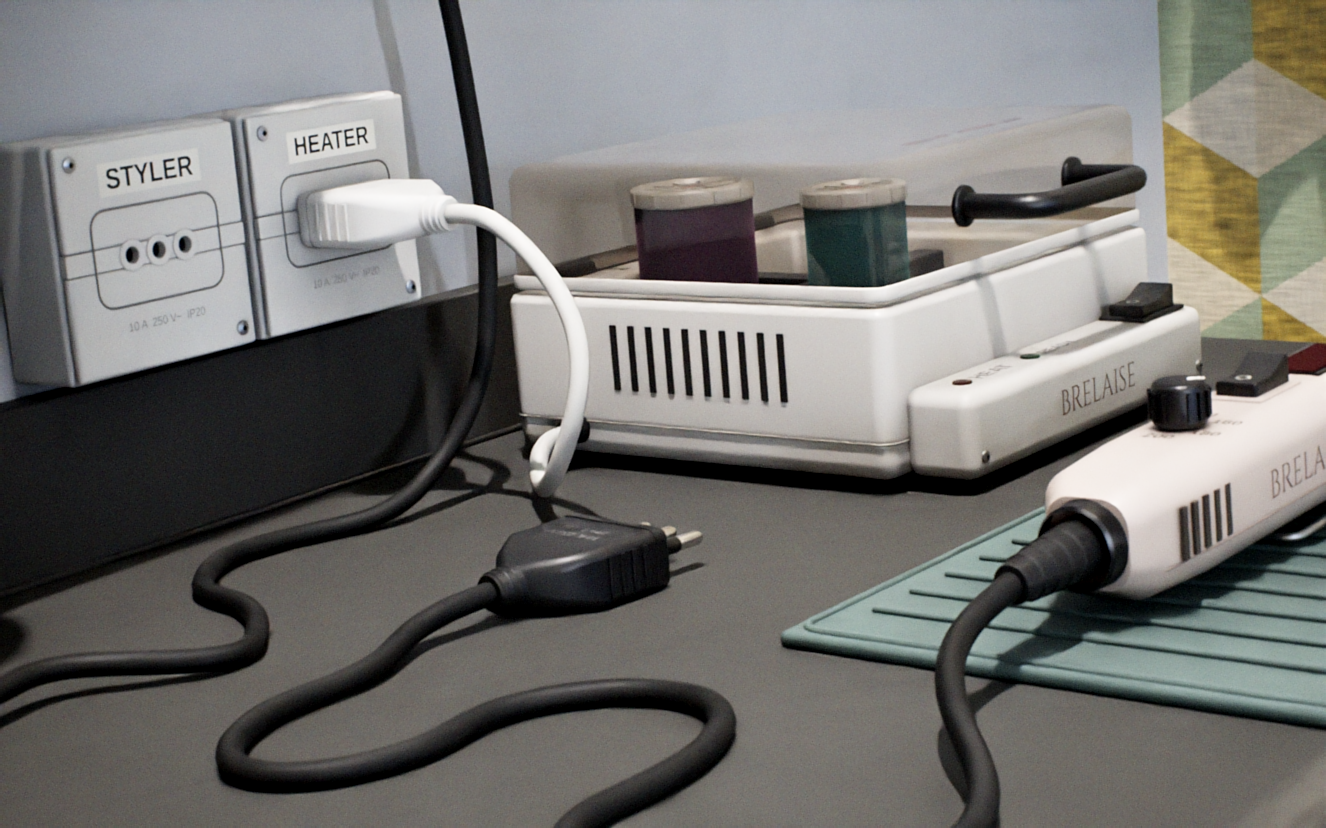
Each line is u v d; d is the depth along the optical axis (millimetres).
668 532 634
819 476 720
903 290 683
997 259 722
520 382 767
